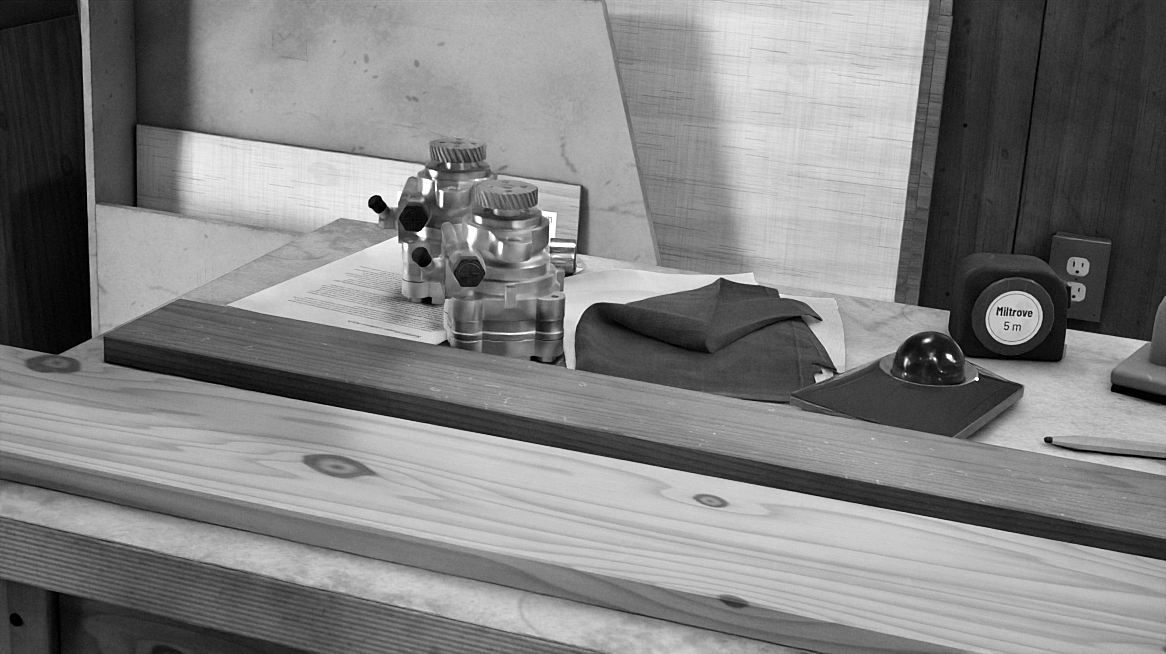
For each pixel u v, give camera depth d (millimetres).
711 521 939
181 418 1036
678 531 926
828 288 2670
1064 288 1255
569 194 2664
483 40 2654
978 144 2824
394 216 1319
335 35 2736
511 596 888
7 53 3040
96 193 2829
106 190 2853
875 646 838
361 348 1167
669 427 1063
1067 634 840
